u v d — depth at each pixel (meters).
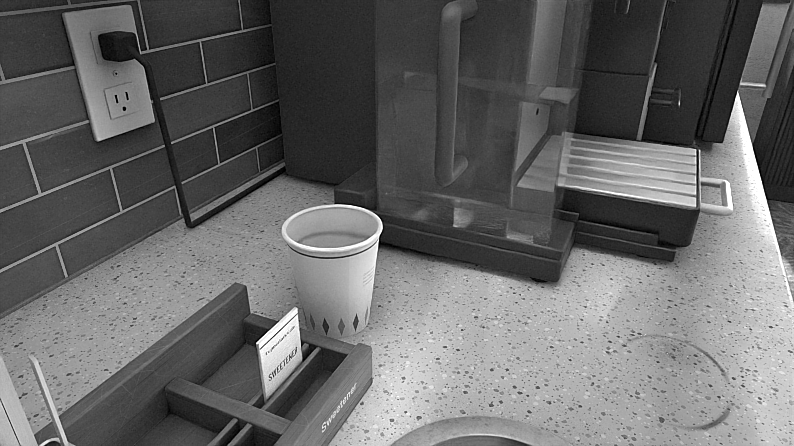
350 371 0.383
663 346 0.462
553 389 0.418
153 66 0.590
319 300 0.448
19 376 0.430
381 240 0.594
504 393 0.415
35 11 0.472
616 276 0.556
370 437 0.378
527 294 0.528
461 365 0.441
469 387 0.420
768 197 2.899
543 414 0.397
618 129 0.731
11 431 0.237
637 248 0.573
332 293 0.442
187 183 0.667
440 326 0.485
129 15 0.546
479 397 0.411
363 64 0.643
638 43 0.680
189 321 0.395
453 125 0.466
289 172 0.756
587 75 0.719
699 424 0.389
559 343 0.465
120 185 0.582
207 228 0.645
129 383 0.347
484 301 0.518
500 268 0.547
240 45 0.703
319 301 0.449
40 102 0.490
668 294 0.529
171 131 0.629
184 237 0.626
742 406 0.404
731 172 0.798
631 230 0.569
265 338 0.354
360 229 0.487
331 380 0.375
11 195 0.483
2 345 0.462
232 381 0.414
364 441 0.375
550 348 0.460
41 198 0.508
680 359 0.448
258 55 0.737
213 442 0.337
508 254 0.536
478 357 0.450
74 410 0.322
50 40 0.488
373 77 0.644
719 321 0.492
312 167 0.736
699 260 0.584
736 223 0.658
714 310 0.506
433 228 0.560
